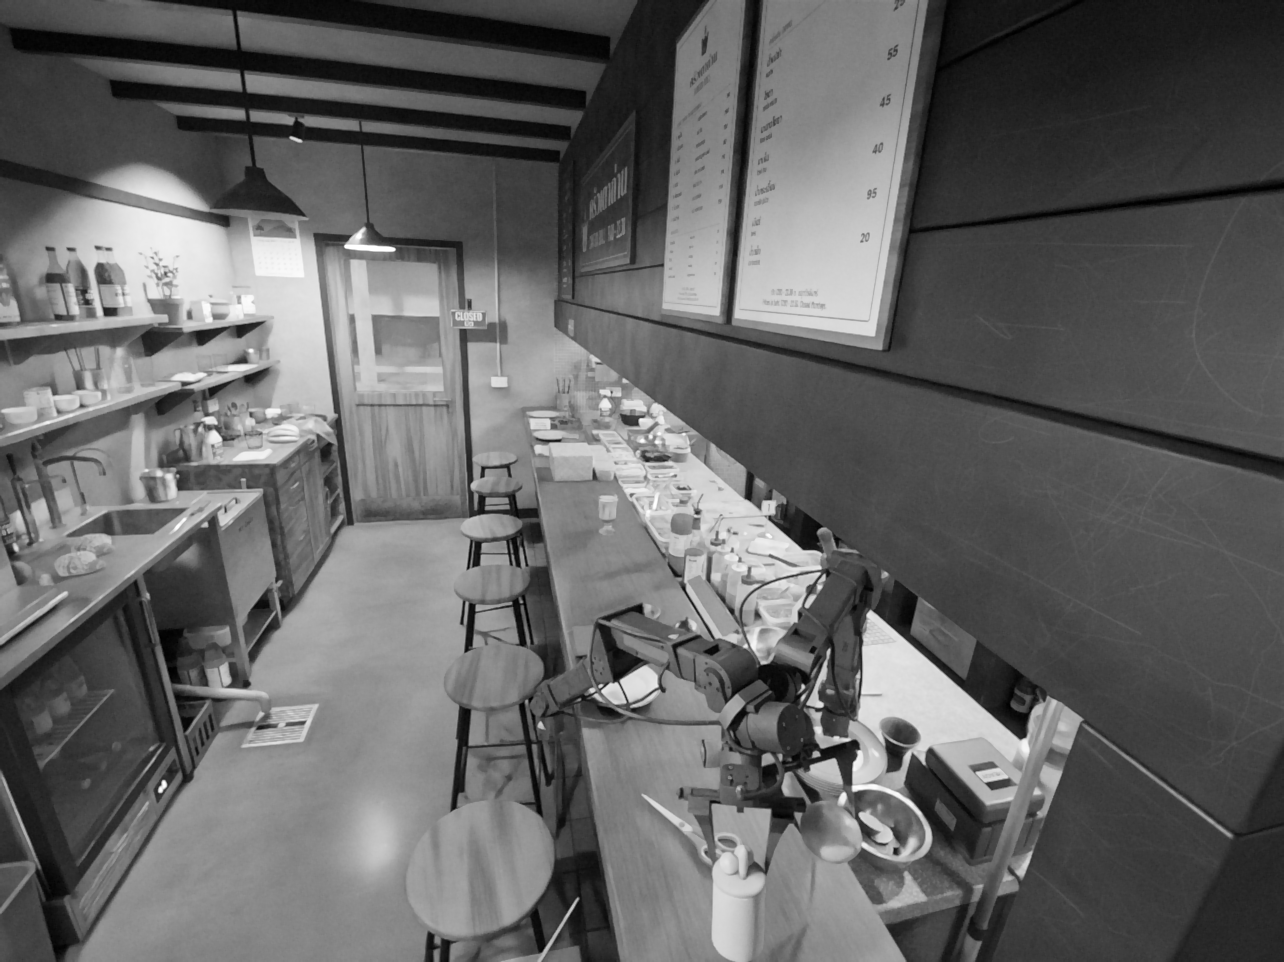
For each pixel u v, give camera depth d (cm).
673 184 137.1
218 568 248.2
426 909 113.3
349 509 448.2
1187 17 34.9
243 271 383.6
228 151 361.2
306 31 201.7
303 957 161.2
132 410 271.2
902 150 59.1
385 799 213.7
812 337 77.8
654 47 154.4
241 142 361.3
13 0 182.1
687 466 335.7
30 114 212.8
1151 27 36.9
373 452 445.1
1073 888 40.9
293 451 332.2
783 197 84.4
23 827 145.2
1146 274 38.0
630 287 191.2
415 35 185.6
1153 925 35.6
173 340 284.7
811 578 157.7
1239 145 32.7
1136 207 38.5
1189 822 33.6
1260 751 30.2
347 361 419.5
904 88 58.5
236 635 259.3
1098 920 39.1
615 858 94.6
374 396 431.3
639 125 172.3
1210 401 34.6
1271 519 29.6
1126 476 36.9
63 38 207.1
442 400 439.4
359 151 377.4
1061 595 41.6
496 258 415.3
